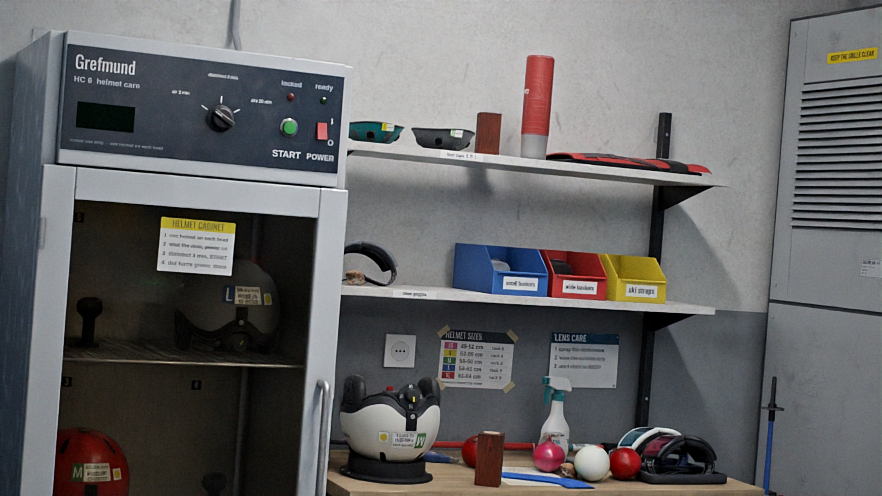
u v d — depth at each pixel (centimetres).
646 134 385.0
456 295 332.3
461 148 336.1
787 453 388.2
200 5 334.2
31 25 318.9
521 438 373.2
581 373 379.1
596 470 328.1
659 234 382.3
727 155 395.9
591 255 356.9
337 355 351.5
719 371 397.6
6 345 297.5
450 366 364.0
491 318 368.2
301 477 289.4
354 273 323.7
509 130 368.2
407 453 310.3
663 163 357.8
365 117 352.0
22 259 283.3
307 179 287.6
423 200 359.2
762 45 399.2
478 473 314.4
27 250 277.4
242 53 281.1
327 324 290.3
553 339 375.2
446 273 362.6
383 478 309.7
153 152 274.5
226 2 336.7
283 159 285.2
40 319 267.2
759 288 402.1
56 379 268.8
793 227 392.3
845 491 365.7
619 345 384.1
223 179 295.2
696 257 393.1
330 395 291.2
